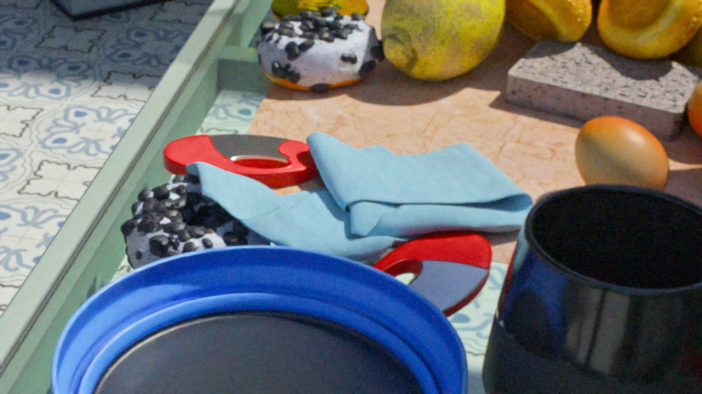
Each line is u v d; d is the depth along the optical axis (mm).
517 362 524
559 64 811
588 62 814
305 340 607
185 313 618
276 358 594
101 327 594
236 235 630
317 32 842
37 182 2291
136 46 2764
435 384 566
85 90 2592
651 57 805
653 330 485
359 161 721
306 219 689
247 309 625
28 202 2235
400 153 760
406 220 663
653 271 563
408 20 800
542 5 813
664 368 495
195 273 621
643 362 493
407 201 693
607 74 798
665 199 536
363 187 696
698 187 724
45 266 665
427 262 650
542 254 500
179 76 848
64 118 2493
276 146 751
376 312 606
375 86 834
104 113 2508
